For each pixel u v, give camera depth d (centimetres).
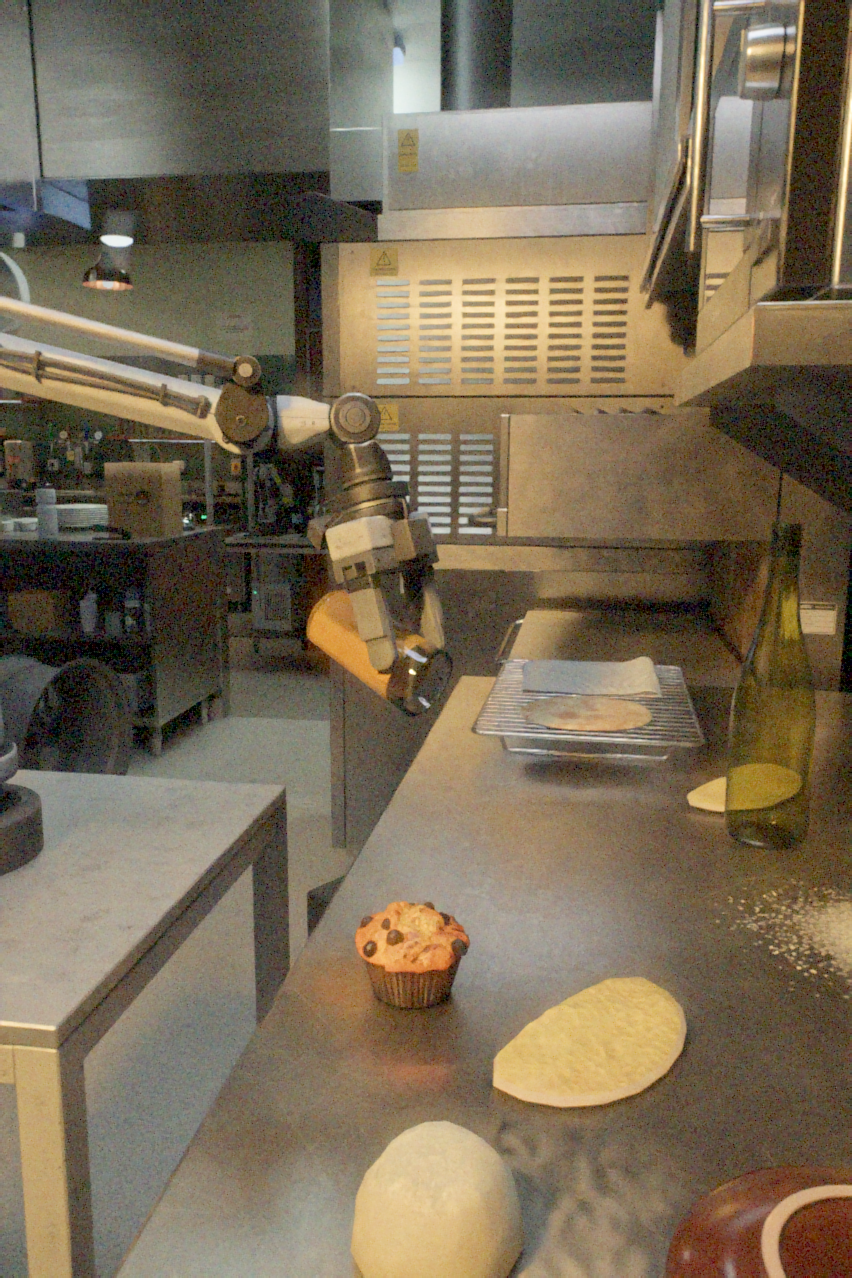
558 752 118.5
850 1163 51.2
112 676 345.6
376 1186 44.2
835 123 58.6
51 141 300.8
